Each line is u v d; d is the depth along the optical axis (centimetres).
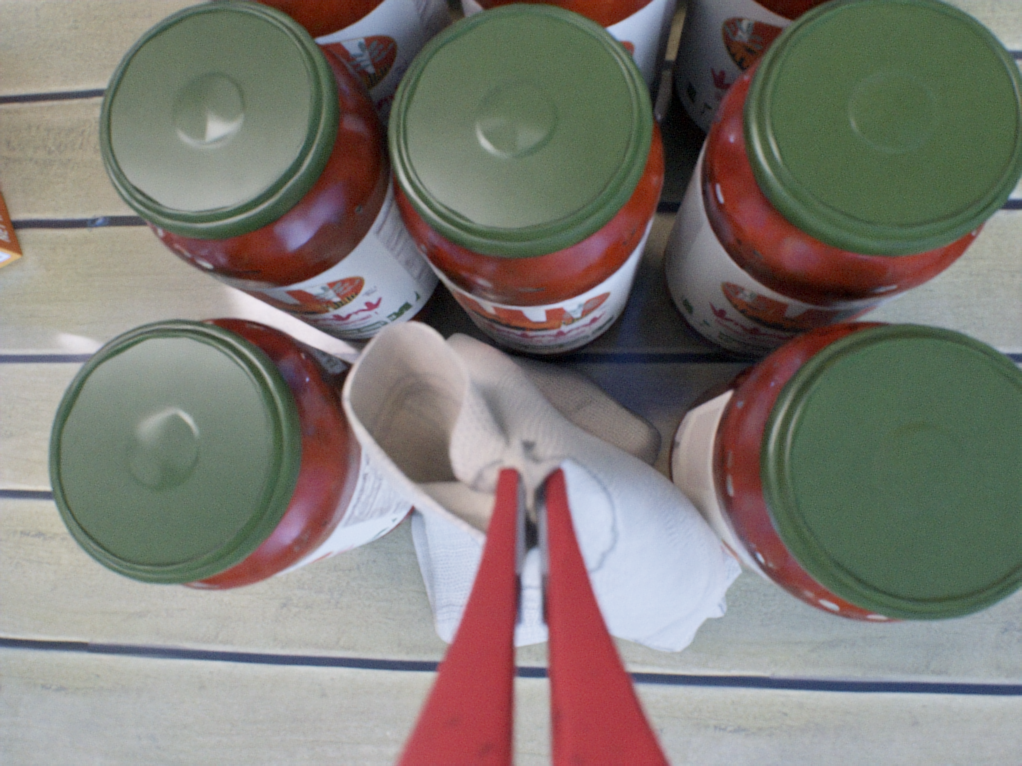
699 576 21.7
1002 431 17.2
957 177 18.0
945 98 18.3
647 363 36.0
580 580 9.8
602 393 33.9
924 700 32.7
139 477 19.4
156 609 37.2
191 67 20.8
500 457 13.4
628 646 34.4
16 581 38.2
